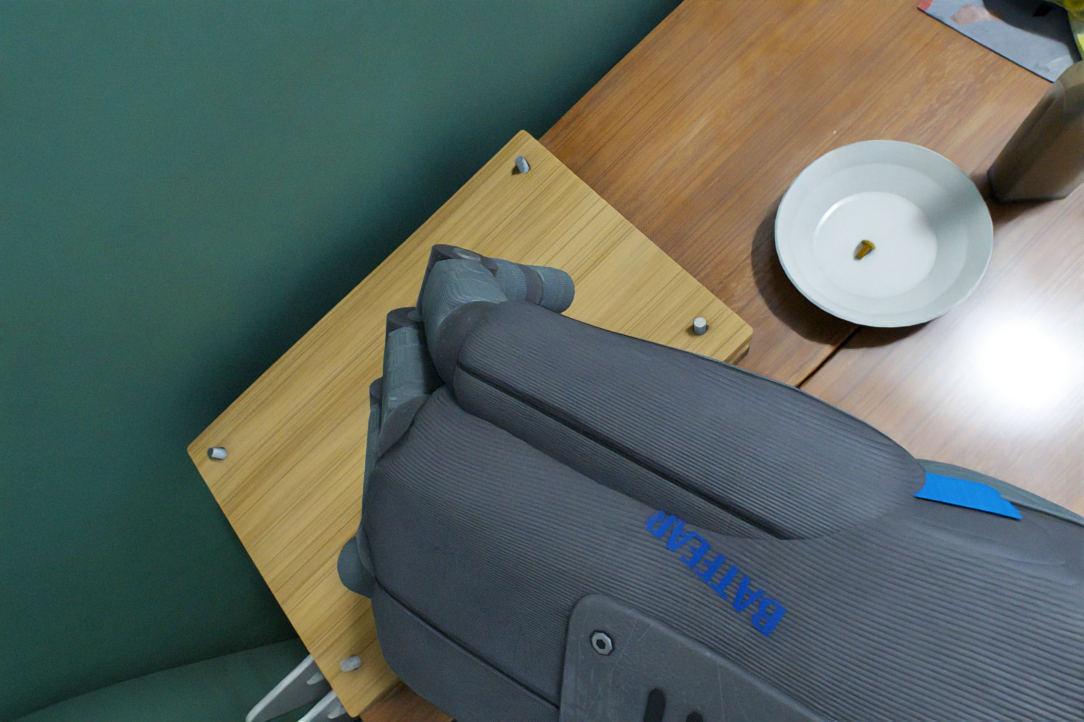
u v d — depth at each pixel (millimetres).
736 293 343
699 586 71
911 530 64
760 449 71
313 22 265
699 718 69
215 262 318
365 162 339
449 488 85
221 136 273
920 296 310
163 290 308
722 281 347
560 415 80
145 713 558
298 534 326
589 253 330
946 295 301
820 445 71
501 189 353
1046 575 59
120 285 289
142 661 562
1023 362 300
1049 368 296
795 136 359
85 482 360
